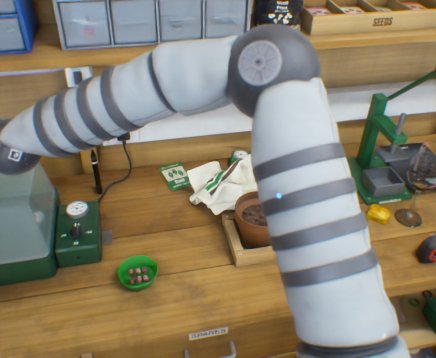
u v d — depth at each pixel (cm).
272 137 43.4
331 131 44.5
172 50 49.4
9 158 58.4
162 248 109.2
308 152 42.5
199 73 47.3
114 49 93.6
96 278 101.6
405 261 107.8
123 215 117.9
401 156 119.0
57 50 92.5
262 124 44.1
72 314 94.1
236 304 97.1
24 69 89.1
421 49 136.3
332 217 41.9
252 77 44.2
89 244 101.7
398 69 138.9
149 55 51.4
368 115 127.1
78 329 91.4
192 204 121.9
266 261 106.4
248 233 104.9
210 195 118.5
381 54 134.2
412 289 104.5
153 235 112.5
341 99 135.3
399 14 103.8
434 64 140.8
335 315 40.8
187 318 94.1
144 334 91.8
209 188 119.0
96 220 107.8
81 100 52.9
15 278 98.6
